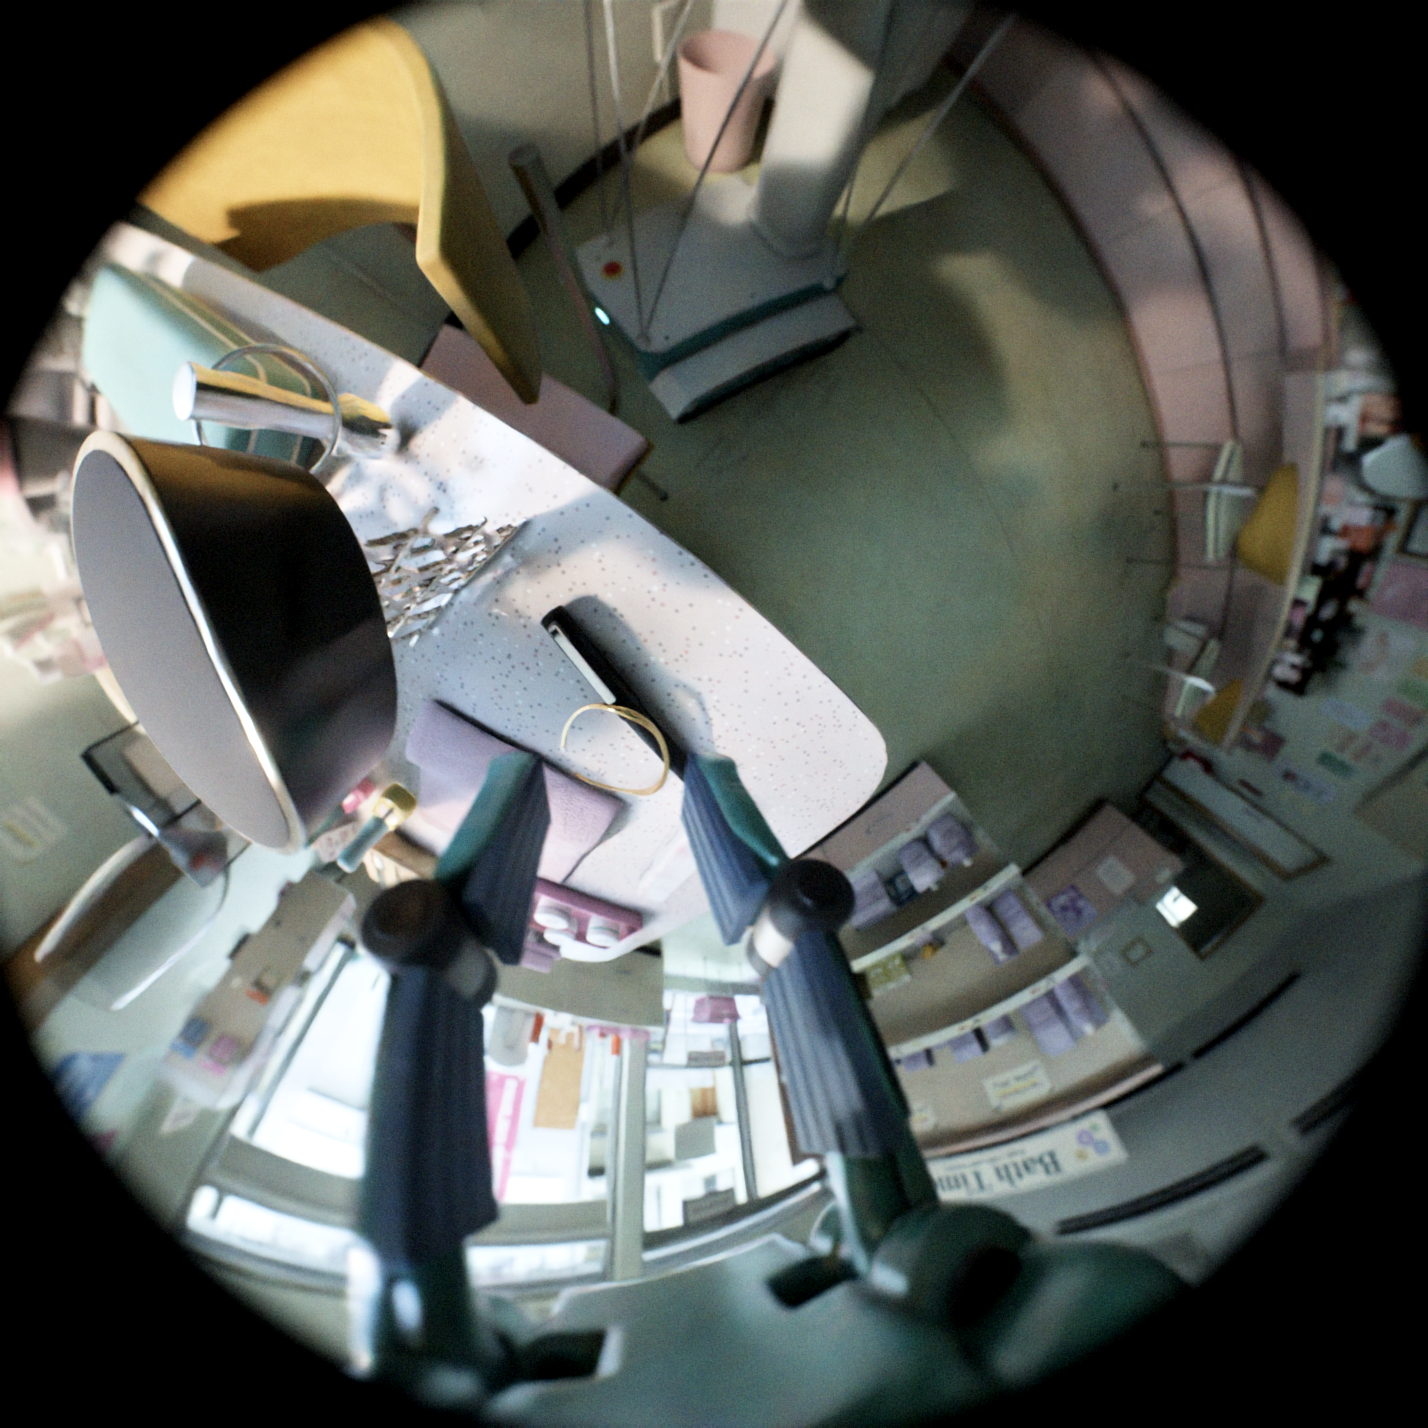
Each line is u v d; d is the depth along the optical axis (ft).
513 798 0.180
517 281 0.220
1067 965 1.333
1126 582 2.731
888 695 3.394
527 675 0.483
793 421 2.054
